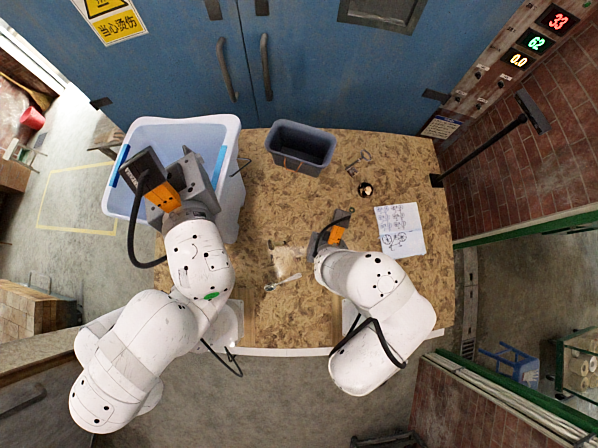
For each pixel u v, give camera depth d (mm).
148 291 205
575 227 1092
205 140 515
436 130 1040
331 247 528
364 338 253
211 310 272
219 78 727
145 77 650
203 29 498
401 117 912
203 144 533
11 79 1442
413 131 1004
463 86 680
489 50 475
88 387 128
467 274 1539
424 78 649
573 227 1111
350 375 226
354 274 261
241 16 469
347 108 904
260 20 488
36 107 1931
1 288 856
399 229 727
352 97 829
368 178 786
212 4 412
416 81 674
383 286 241
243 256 720
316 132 678
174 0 381
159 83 700
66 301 1123
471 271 1545
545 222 628
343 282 285
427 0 356
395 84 715
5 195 1662
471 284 1518
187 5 405
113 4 340
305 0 421
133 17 396
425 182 787
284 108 928
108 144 1118
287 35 548
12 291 874
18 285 1040
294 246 729
